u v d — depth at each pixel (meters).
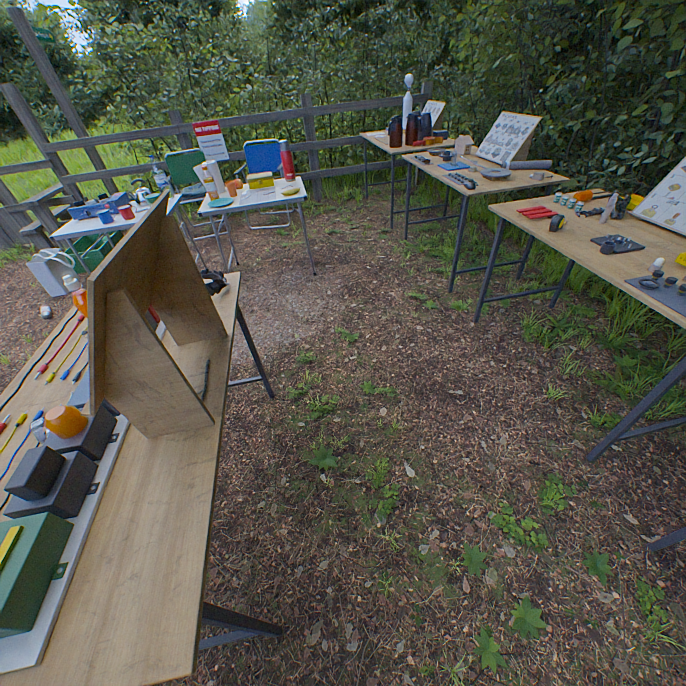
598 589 1.001
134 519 0.578
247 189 2.424
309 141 3.789
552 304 2.082
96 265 3.152
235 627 0.686
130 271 0.565
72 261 3.079
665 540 1.007
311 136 3.770
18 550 0.478
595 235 1.266
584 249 1.187
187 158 3.442
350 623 0.996
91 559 0.533
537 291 1.974
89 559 0.533
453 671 0.881
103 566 0.523
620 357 1.729
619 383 1.582
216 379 0.835
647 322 1.808
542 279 2.374
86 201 2.356
